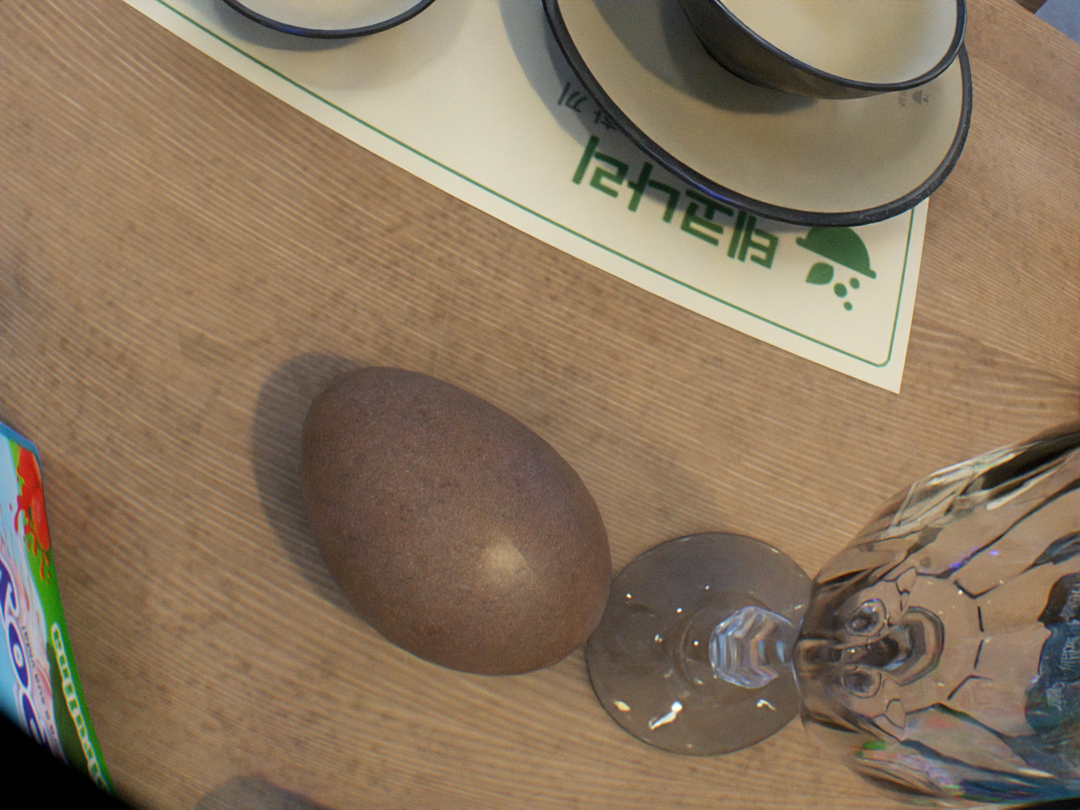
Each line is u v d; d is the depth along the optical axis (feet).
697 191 0.886
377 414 0.496
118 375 0.561
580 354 0.734
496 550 0.436
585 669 0.545
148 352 0.585
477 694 0.503
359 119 0.797
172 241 0.652
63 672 0.345
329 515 0.454
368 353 0.665
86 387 0.541
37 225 0.601
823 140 0.954
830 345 0.824
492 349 0.709
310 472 0.481
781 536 0.677
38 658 0.313
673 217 0.857
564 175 0.843
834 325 0.841
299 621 0.495
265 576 0.509
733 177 0.836
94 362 0.557
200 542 0.505
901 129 0.982
